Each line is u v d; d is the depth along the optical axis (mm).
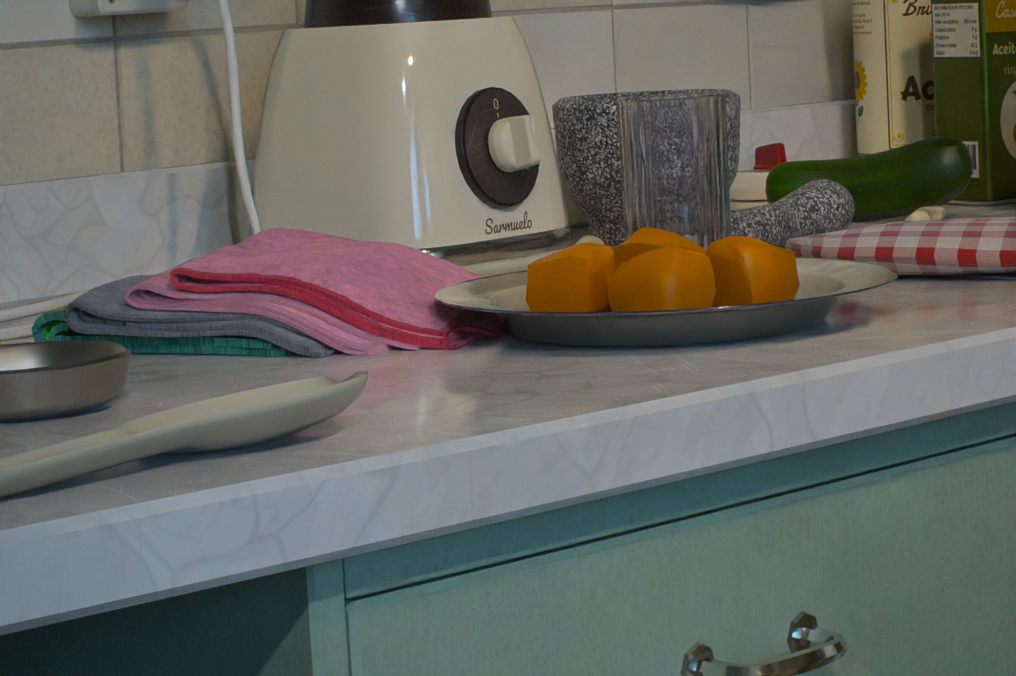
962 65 1936
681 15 2028
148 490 949
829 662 1163
